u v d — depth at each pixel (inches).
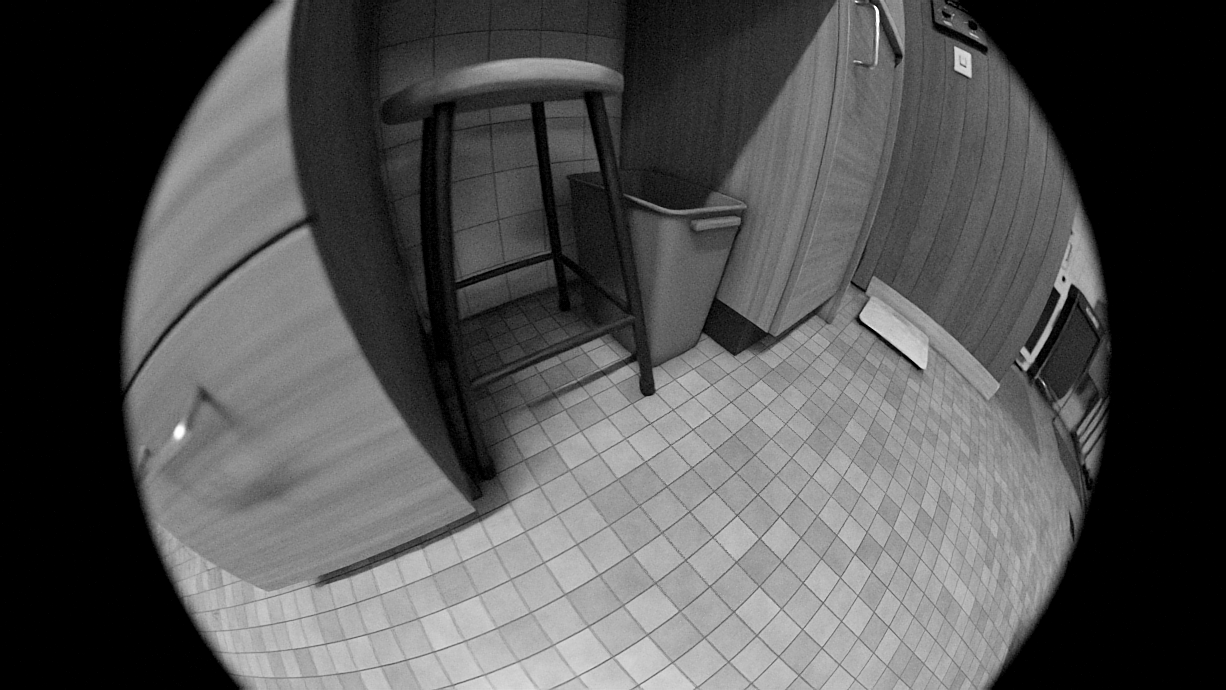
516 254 27.95
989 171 11.70
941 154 17.59
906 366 26.42
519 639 10.62
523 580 13.03
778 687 8.08
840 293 28.32
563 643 10.74
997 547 8.29
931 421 20.38
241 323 2.92
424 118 11.00
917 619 8.12
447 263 10.64
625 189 25.24
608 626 11.57
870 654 7.79
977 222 17.18
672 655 10.36
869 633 8.91
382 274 10.49
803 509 15.95
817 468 18.03
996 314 18.57
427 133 11.65
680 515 16.17
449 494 10.19
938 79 10.48
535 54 16.06
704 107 17.23
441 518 10.74
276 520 5.08
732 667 9.51
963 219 19.15
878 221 31.80
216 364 2.58
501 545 14.31
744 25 10.57
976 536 10.41
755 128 15.23
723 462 18.69
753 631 10.90
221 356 2.66
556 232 22.51
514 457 18.41
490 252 26.17
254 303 3.05
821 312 31.39
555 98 12.82
